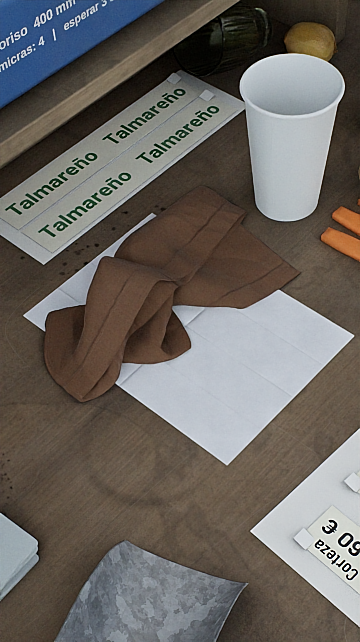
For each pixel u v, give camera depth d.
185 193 0.952
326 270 0.878
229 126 1.013
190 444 0.768
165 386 0.804
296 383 0.800
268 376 0.806
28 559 0.701
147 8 0.823
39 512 0.736
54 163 0.987
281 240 0.905
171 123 1.018
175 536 0.718
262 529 0.717
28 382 0.815
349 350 0.819
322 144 0.851
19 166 0.990
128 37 0.831
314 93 0.879
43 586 0.698
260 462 0.754
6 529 0.713
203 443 0.767
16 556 0.699
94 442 0.774
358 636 0.663
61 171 0.979
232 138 1.001
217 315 0.850
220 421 0.780
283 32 1.114
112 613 0.664
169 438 0.772
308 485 0.738
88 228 0.926
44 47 0.753
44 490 0.748
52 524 0.729
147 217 0.932
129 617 0.671
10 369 0.825
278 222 0.920
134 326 0.826
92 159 0.988
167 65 1.086
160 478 0.750
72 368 0.803
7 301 0.874
